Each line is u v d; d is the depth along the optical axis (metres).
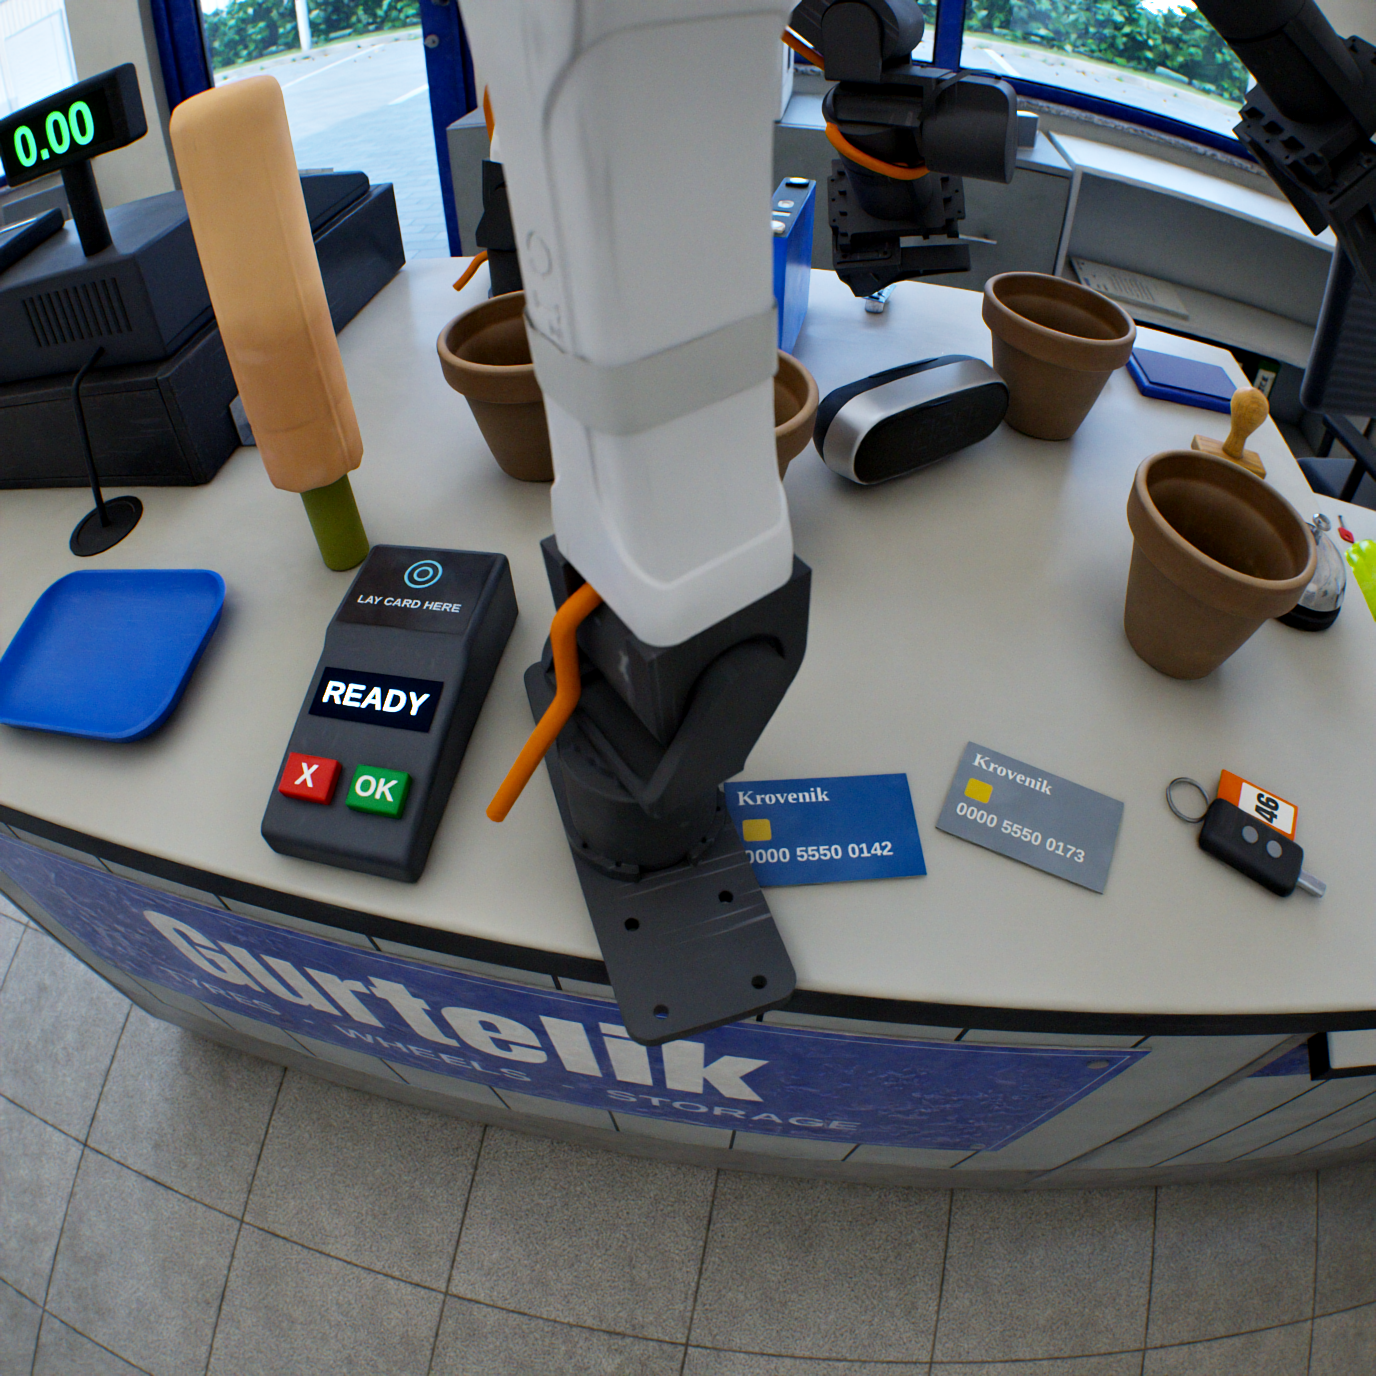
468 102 2.015
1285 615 0.472
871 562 0.503
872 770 0.413
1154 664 0.448
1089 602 0.485
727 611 0.265
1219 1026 0.339
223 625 0.477
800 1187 1.081
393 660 0.405
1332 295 1.143
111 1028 1.177
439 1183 1.075
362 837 0.363
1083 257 2.007
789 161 1.637
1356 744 0.417
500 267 0.661
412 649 0.406
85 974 1.234
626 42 0.130
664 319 0.190
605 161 0.152
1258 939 0.347
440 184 2.236
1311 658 0.459
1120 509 0.543
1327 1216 0.941
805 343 0.669
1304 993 0.326
